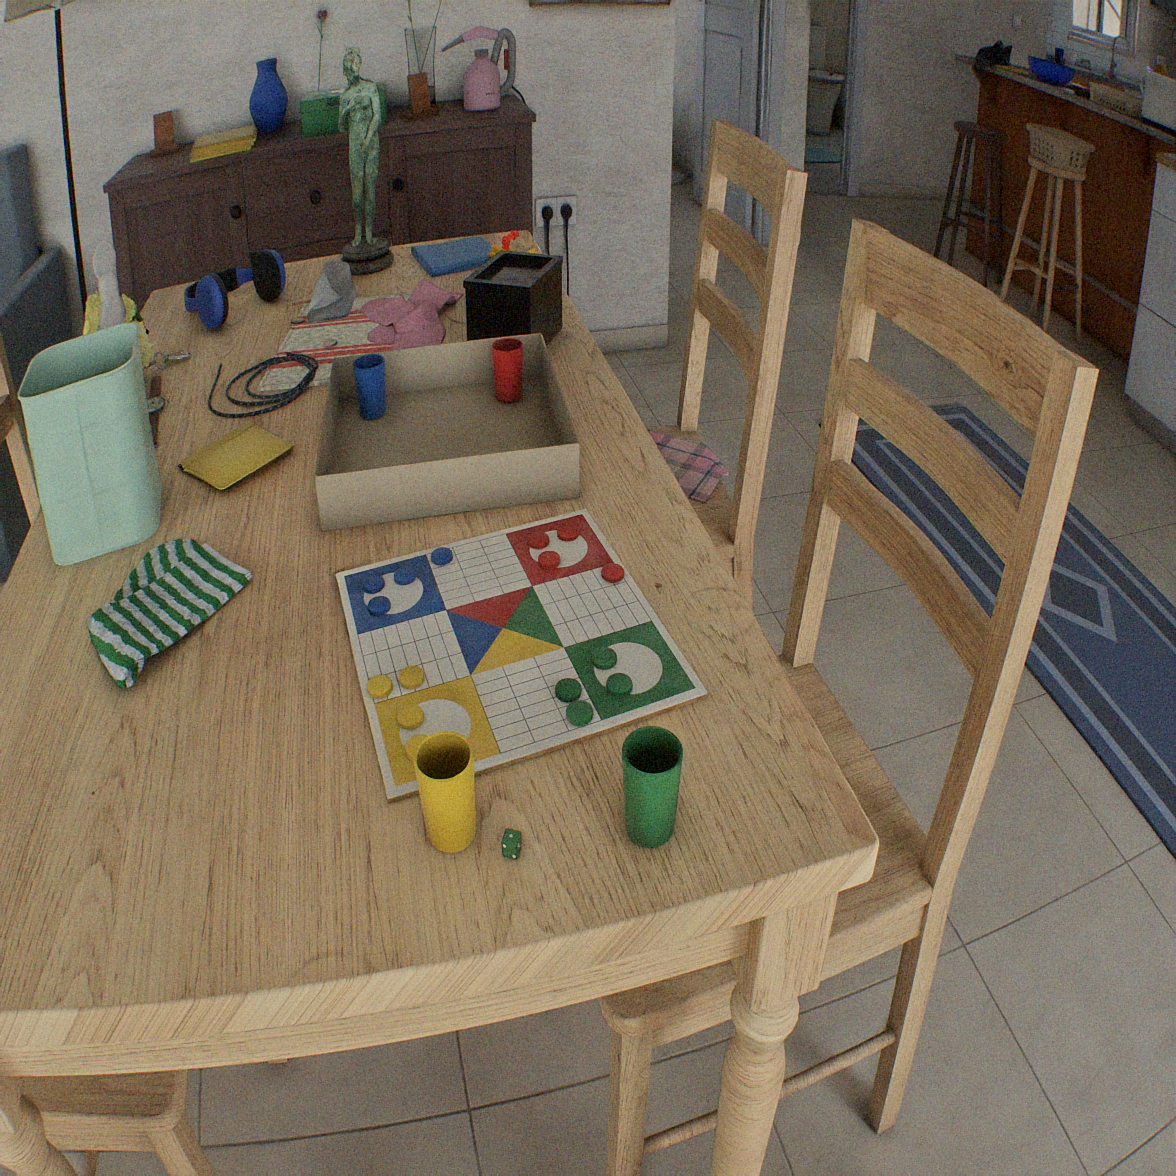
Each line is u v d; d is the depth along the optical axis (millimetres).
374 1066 1287
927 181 5797
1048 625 2165
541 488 949
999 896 1542
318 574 850
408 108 2779
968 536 2483
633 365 3341
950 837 937
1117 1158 1116
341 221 2566
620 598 822
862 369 1075
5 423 1335
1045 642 2112
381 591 822
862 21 5197
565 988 637
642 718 708
